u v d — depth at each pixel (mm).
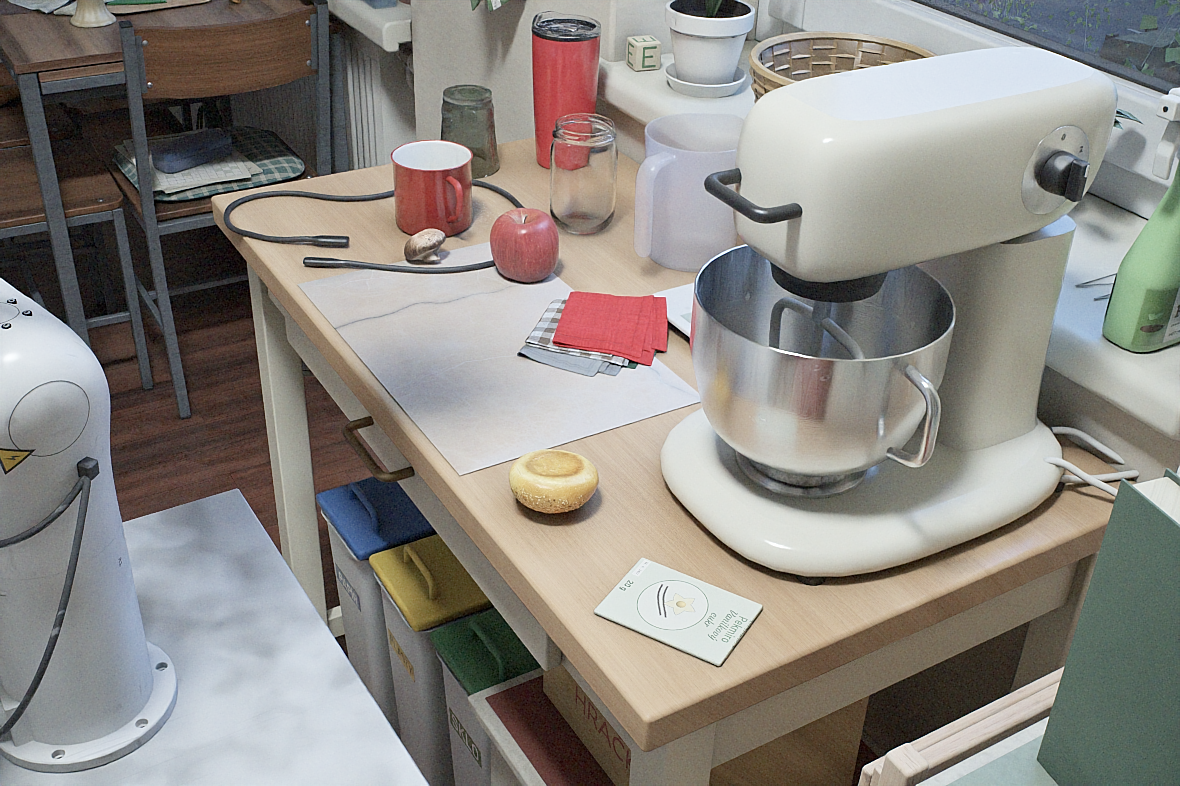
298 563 1848
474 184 1633
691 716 905
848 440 962
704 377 996
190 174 2571
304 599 1022
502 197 1607
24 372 730
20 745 874
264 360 1678
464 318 1341
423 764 1745
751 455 1002
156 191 2536
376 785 868
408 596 1608
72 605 821
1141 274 1073
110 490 824
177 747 890
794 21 1706
